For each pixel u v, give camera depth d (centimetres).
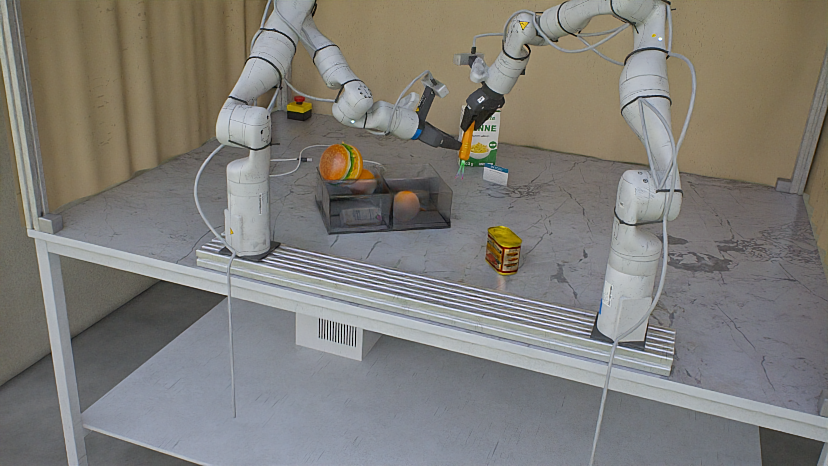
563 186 242.1
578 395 245.7
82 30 199.3
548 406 239.5
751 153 253.4
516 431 227.5
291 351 258.9
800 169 244.7
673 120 258.8
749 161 254.5
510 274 184.0
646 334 153.9
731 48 243.7
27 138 181.9
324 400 235.7
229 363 250.5
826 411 139.6
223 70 263.6
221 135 165.2
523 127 276.2
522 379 251.9
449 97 280.8
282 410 230.1
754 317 172.4
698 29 245.9
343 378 246.6
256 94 173.9
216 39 255.9
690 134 257.7
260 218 173.0
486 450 219.1
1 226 257.1
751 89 245.8
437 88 189.0
